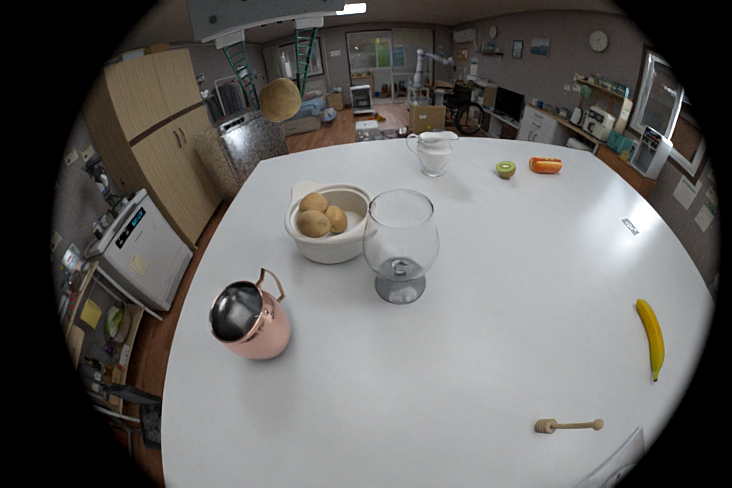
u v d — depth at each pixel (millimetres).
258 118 1507
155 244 1064
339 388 216
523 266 322
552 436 137
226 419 168
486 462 137
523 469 117
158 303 1016
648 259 287
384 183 505
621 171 996
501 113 2765
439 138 494
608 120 1005
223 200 1975
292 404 198
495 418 175
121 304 782
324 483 129
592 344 207
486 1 1467
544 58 1636
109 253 597
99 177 466
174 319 1105
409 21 3312
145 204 953
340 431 178
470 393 202
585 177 557
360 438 173
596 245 339
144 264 927
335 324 275
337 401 204
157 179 1074
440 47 3911
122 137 623
